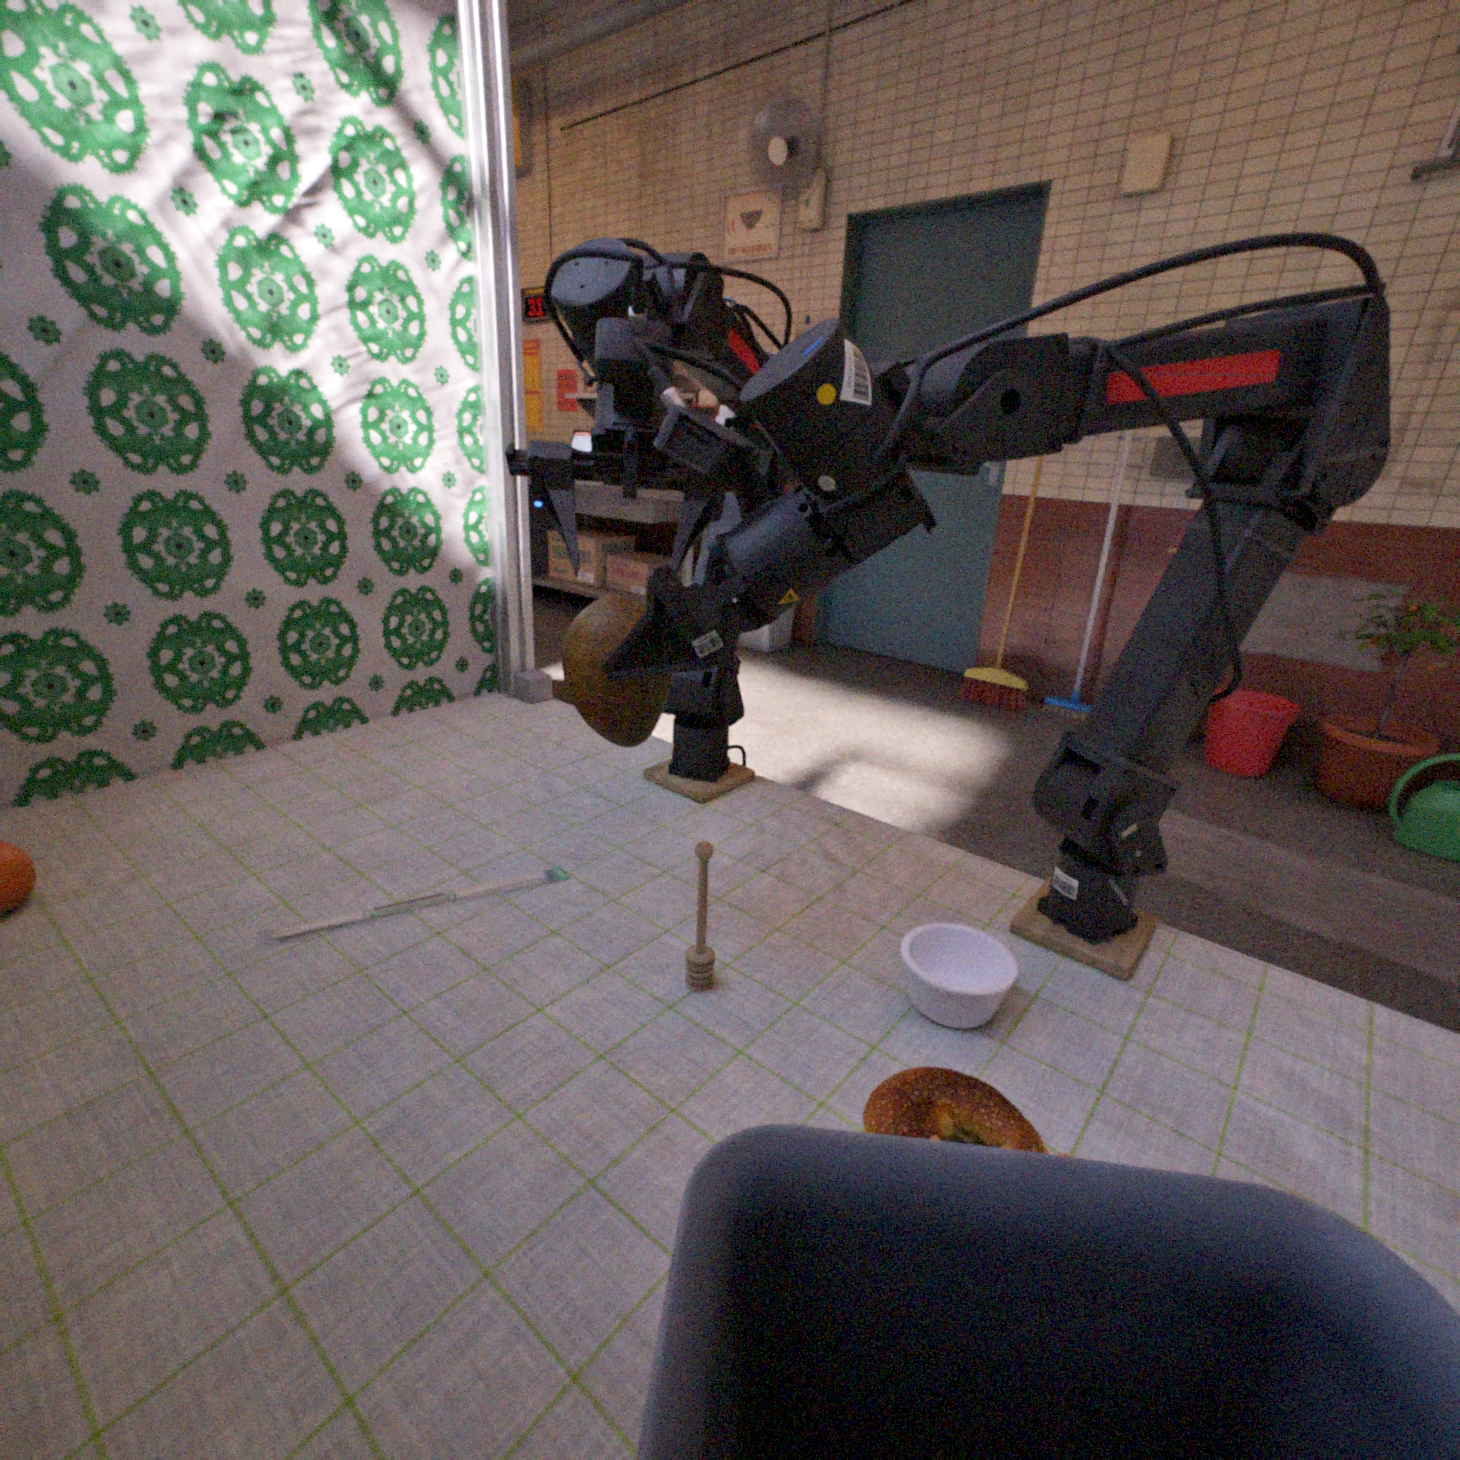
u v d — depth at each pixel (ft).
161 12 2.214
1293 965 5.801
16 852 1.885
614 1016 1.646
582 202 15.339
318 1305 1.088
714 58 12.757
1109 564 10.636
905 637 13.346
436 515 3.179
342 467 2.848
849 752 9.420
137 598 2.472
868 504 1.338
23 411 2.178
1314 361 1.519
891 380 1.281
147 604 2.496
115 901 1.951
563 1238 1.187
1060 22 9.630
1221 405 1.487
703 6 12.680
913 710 11.021
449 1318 1.077
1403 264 8.203
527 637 3.530
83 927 1.850
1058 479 10.810
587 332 1.731
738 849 2.344
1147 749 1.740
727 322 2.133
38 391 2.191
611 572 15.243
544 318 16.608
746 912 2.033
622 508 13.591
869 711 10.893
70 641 2.373
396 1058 1.508
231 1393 0.996
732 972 1.801
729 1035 1.609
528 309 16.866
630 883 2.139
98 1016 1.583
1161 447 9.675
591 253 1.481
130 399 2.340
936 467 1.427
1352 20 8.107
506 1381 1.011
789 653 13.645
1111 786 1.722
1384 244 8.259
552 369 17.032
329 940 1.841
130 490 2.392
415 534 3.130
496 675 3.596
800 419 1.253
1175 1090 1.521
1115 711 1.791
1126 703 1.771
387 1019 1.606
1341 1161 1.392
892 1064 1.552
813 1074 1.519
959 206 11.070
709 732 2.646
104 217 2.211
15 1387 1.006
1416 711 8.915
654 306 1.901
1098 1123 1.436
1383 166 8.156
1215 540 1.537
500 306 3.026
